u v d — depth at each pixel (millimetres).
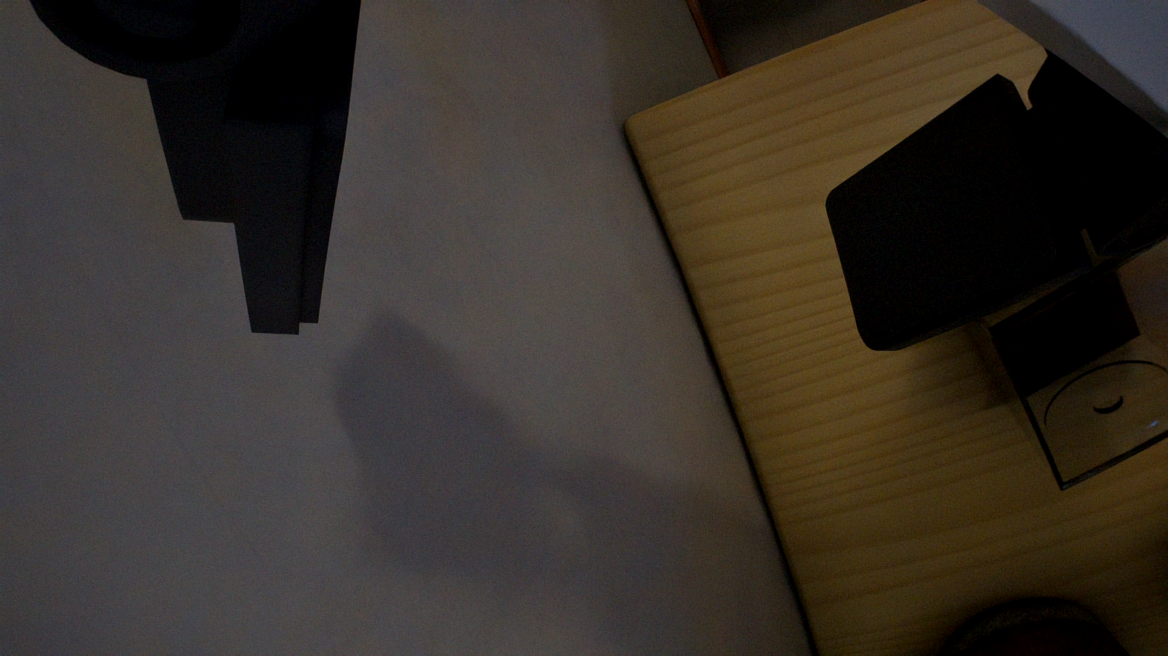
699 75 738
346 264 108
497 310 149
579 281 199
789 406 308
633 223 273
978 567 300
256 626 70
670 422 237
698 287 305
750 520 304
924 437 290
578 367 179
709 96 275
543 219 189
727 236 293
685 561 208
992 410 274
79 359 61
